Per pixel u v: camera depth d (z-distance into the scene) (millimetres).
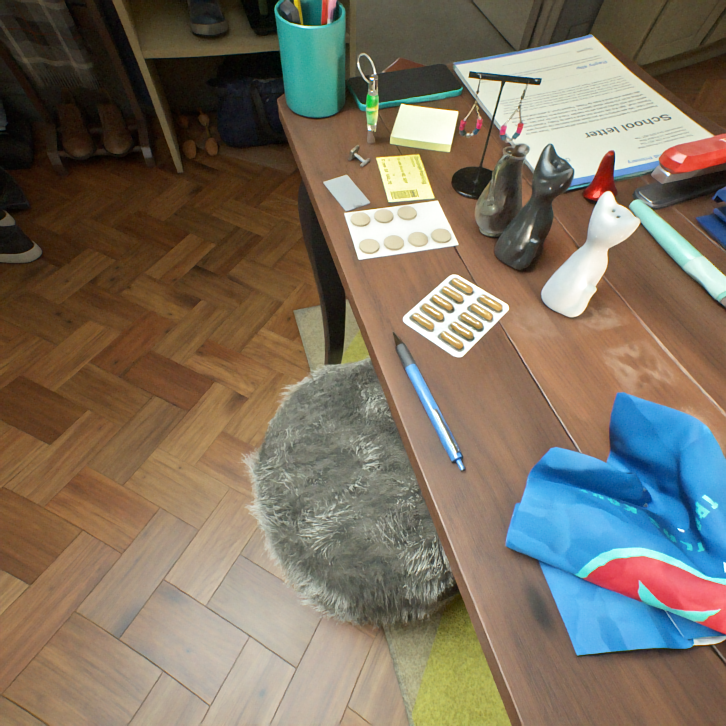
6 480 1216
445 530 351
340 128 645
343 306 986
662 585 296
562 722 296
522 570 338
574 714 298
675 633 320
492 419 403
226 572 1100
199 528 1152
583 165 594
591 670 309
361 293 481
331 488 780
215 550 1125
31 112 2029
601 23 2351
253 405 1341
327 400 867
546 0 2352
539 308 474
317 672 1001
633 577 302
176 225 1754
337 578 742
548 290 463
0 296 1541
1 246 1568
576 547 313
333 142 627
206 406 1337
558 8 2310
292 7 576
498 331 457
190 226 1754
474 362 436
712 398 420
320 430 838
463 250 519
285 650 1020
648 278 499
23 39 1649
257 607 1062
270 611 1058
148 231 1731
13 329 1472
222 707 973
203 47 1639
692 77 2335
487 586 331
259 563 1111
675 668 314
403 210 549
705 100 2233
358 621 905
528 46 2553
